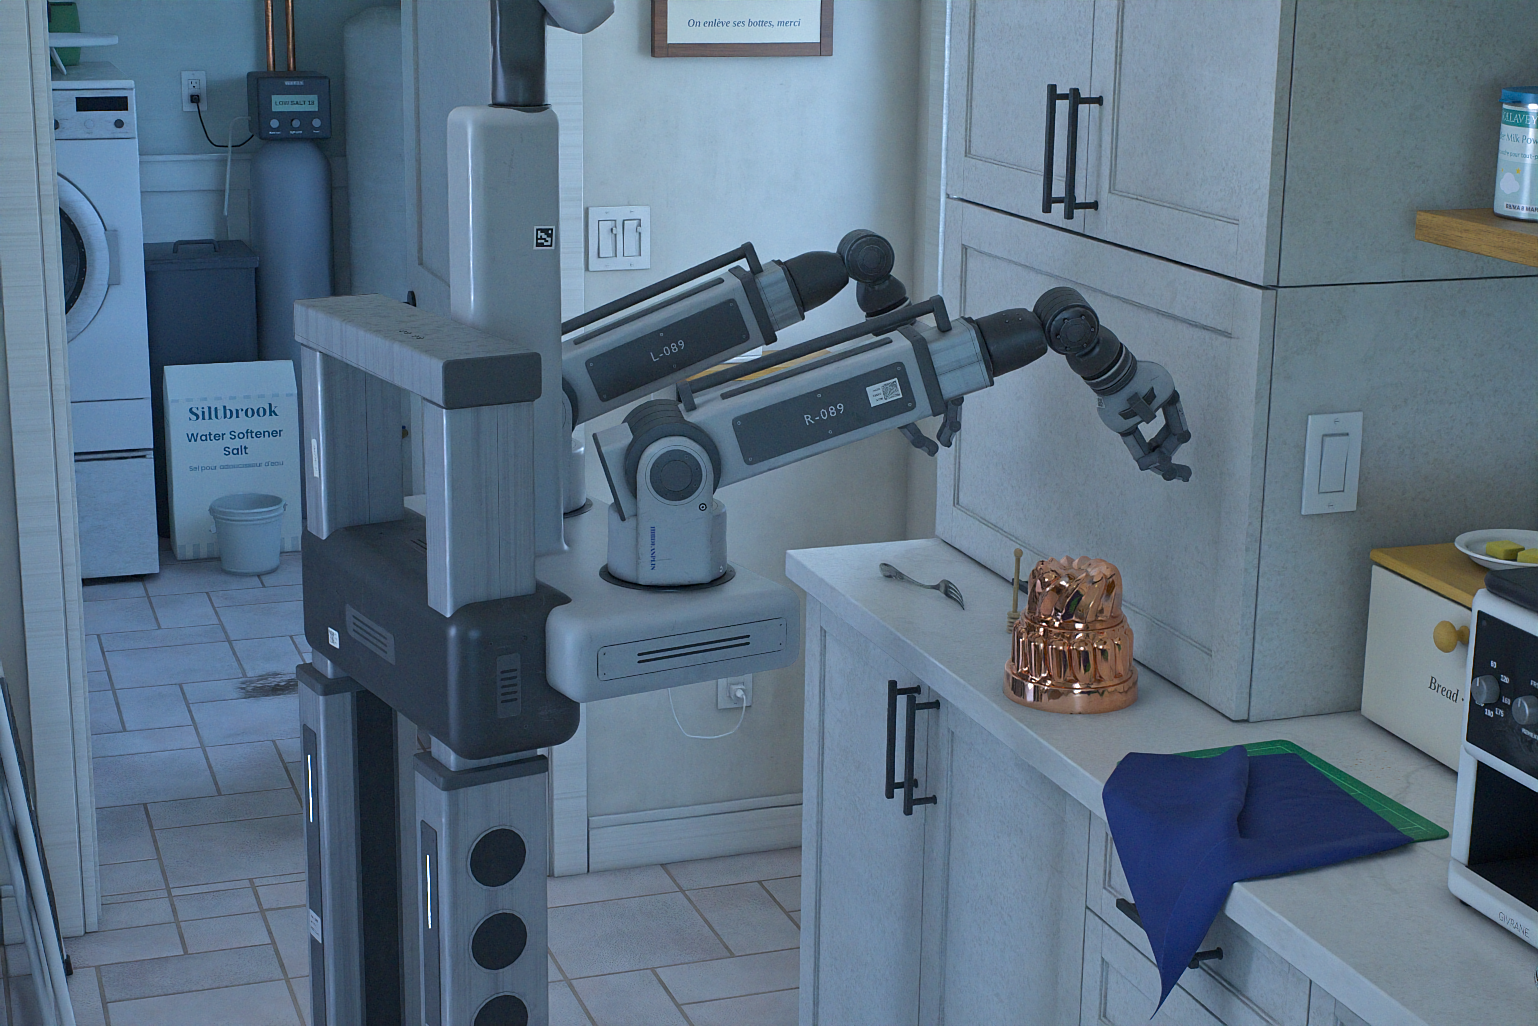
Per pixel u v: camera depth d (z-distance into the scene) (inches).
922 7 173.70
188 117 277.51
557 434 104.78
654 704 180.19
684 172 170.99
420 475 204.24
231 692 220.90
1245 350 104.09
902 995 126.47
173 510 262.99
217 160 279.36
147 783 198.07
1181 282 108.97
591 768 179.71
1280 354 103.46
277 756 204.74
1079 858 105.22
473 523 96.24
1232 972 93.78
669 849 182.92
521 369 95.49
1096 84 115.37
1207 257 106.61
